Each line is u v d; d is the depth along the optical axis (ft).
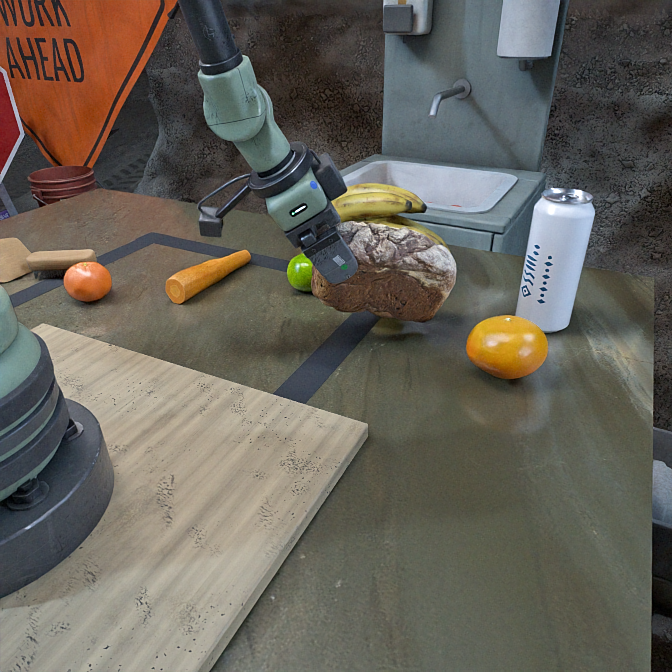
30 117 6.789
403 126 4.692
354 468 1.576
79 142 6.621
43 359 1.225
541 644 1.135
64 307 2.451
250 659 1.113
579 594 1.232
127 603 1.158
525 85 4.113
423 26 4.066
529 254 2.123
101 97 6.072
